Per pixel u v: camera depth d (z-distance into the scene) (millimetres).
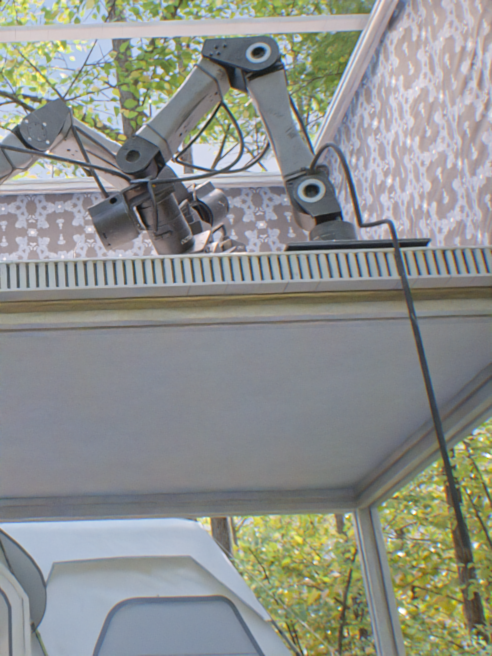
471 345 1538
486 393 1620
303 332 1478
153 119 1614
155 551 6391
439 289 1322
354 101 2391
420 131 2008
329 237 1421
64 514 2261
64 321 1313
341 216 1438
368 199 2320
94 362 1563
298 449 1999
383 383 1677
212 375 1625
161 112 1615
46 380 1627
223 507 2260
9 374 1599
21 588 5748
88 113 11933
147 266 1302
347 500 2271
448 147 1903
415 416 1834
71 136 1671
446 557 32854
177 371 1605
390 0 2079
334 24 2176
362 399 1745
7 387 1651
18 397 1694
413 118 2035
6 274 1305
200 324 1338
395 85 2120
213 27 2175
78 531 6478
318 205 1439
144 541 6445
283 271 1295
